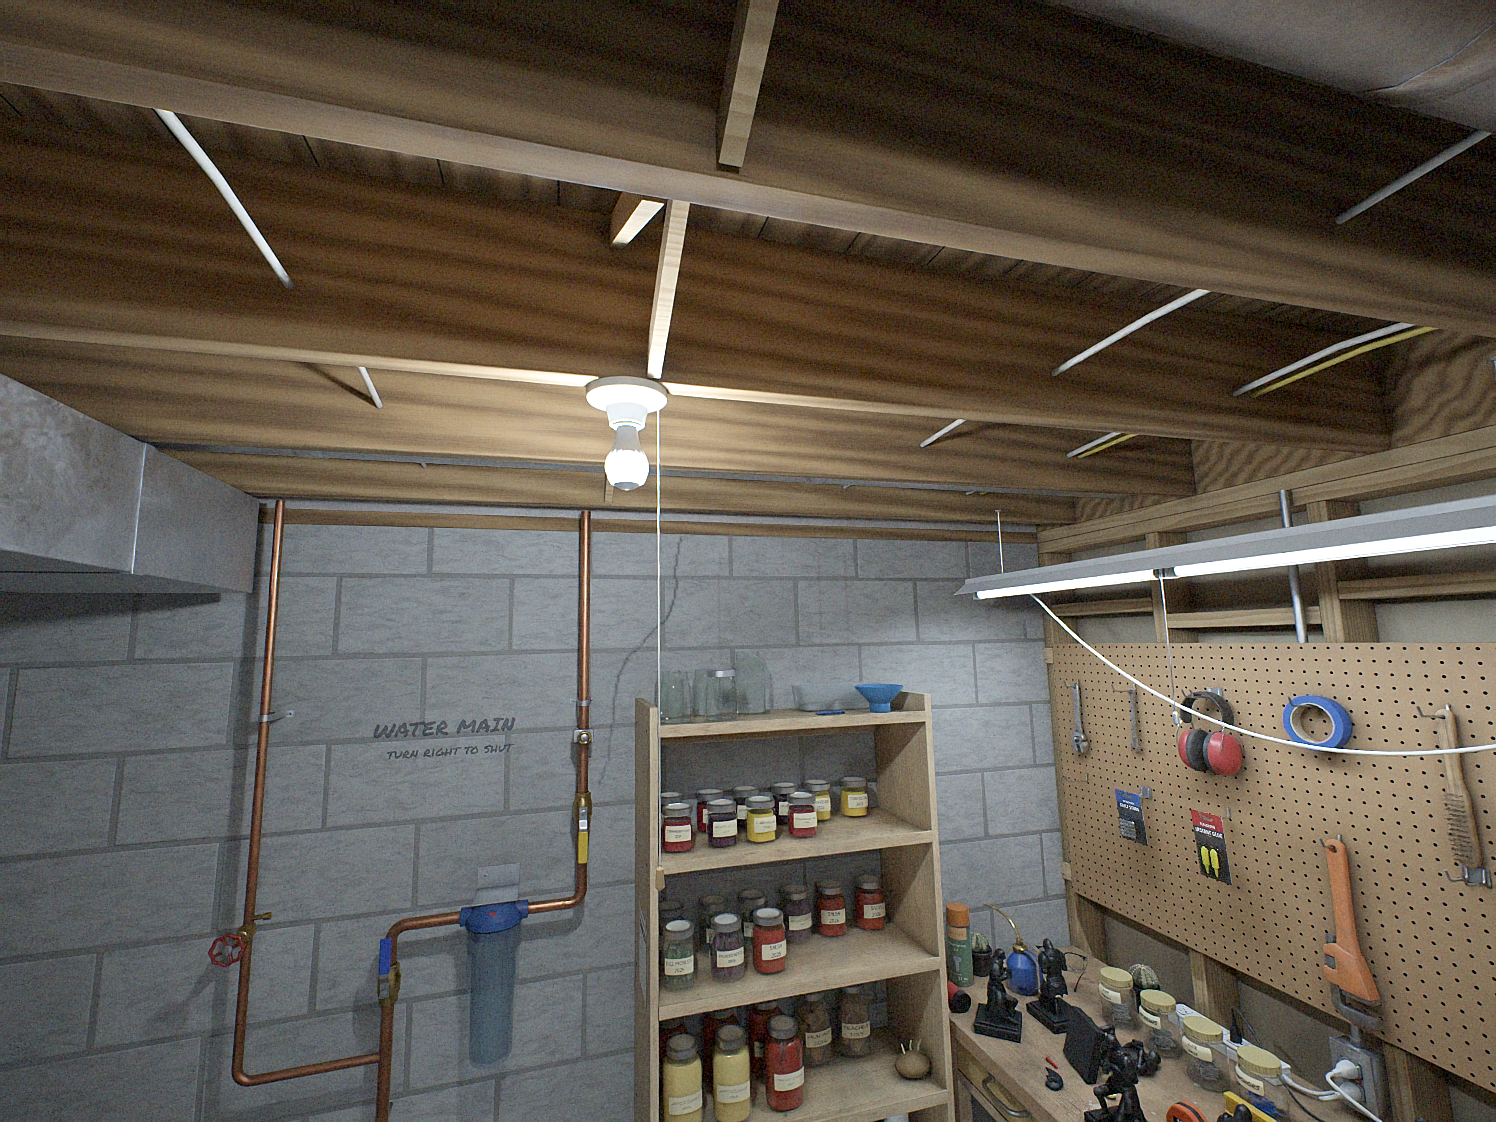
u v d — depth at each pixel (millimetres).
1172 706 1695
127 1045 1398
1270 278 656
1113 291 1126
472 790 1644
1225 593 1709
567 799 1703
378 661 1623
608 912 1695
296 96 417
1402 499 1357
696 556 1885
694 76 499
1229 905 1547
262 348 760
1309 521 1426
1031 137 587
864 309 991
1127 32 640
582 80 472
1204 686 1613
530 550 1759
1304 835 1396
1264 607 1615
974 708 2076
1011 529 2208
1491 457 1153
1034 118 591
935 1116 1625
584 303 869
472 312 827
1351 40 440
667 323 807
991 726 2085
